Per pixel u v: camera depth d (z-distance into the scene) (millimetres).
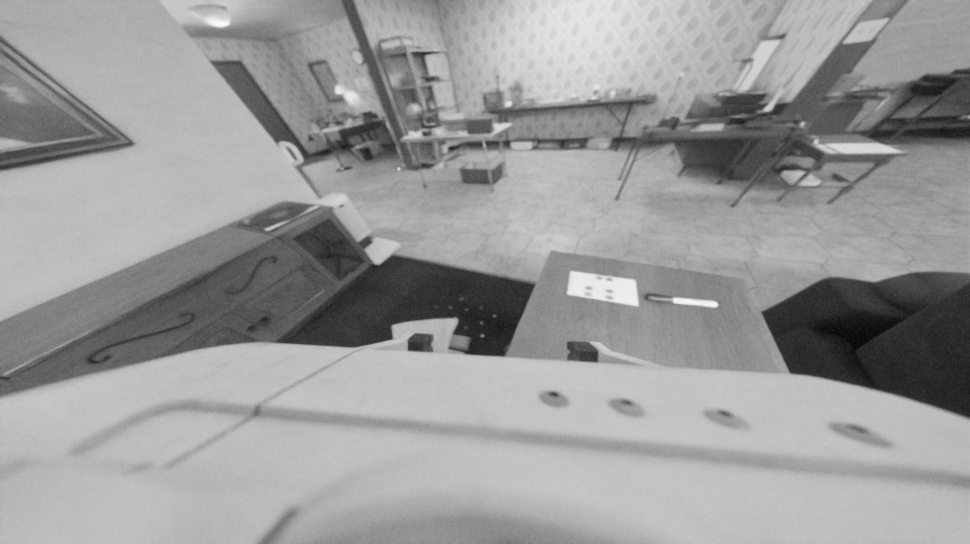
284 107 4947
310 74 4847
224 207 1335
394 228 2337
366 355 79
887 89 1699
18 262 878
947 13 2074
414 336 124
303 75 4926
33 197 871
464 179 3059
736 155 2184
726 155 2210
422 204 2719
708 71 2843
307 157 5586
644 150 3315
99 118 919
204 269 979
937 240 1427
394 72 2965
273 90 4718
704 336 482
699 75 2895
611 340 498
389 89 2968
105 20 899
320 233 1365
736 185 2236
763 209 1882
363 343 1314
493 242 1948
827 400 57
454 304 1464
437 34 3421
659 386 62
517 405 53
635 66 3037
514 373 68
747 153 2144
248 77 4354
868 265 1341
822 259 1413
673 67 2922
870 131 2670
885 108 2583
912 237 1469
